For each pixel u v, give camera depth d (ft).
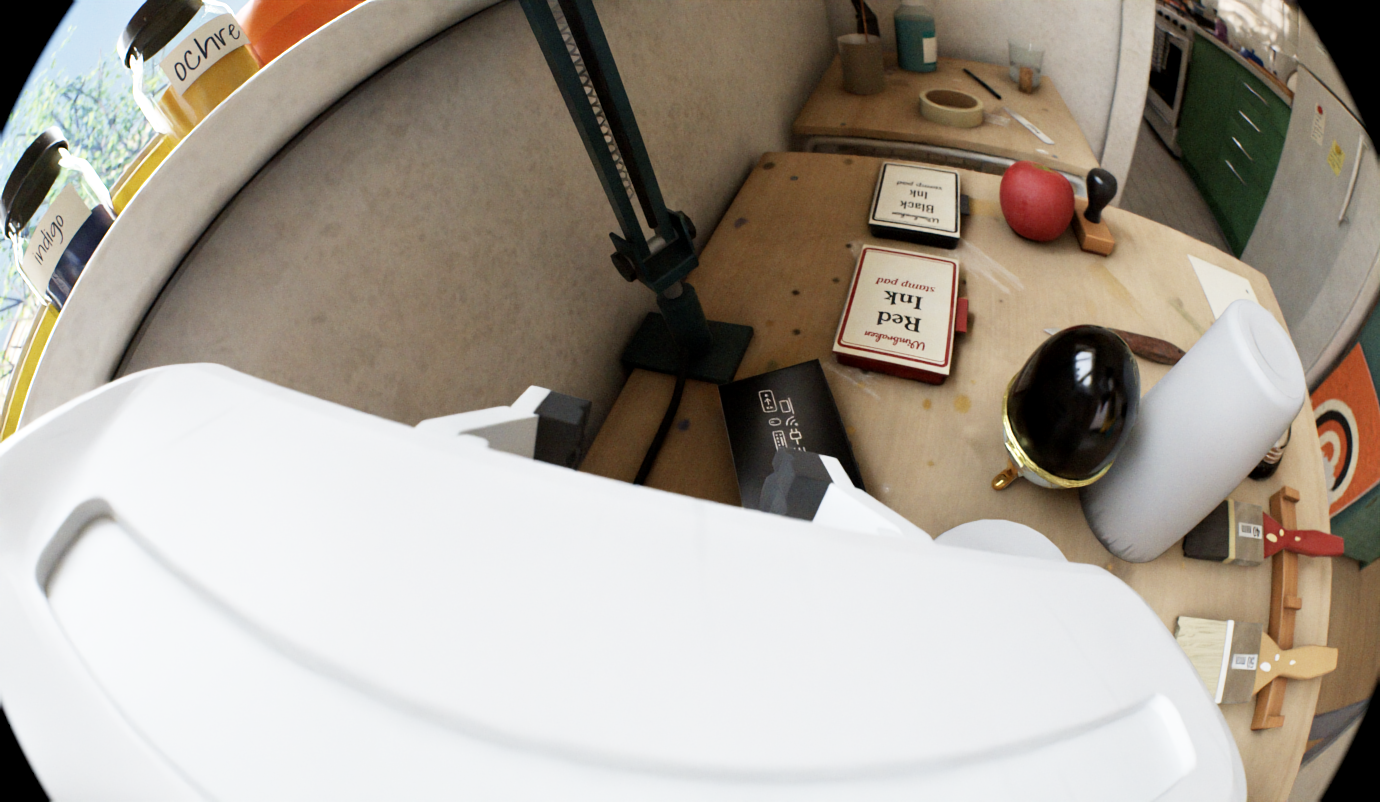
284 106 0.261
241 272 0.368
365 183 0.490
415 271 0.613
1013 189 0.899
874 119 1.621
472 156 0.634
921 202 1.098
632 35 0.844
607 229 0.993
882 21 1.980
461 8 0.382
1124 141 1.644
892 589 0.164
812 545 0.181
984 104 1.540
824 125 1.674
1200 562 0.479
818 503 0.320
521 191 0.750
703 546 0.164
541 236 0.828
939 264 0.969
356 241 0.509
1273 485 0.425
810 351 1.011
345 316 0.527
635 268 0.824
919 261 0.990
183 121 0.222
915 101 1.653
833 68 2.052
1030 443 0.559
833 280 1.101
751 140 1.535
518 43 0.611
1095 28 1.188
